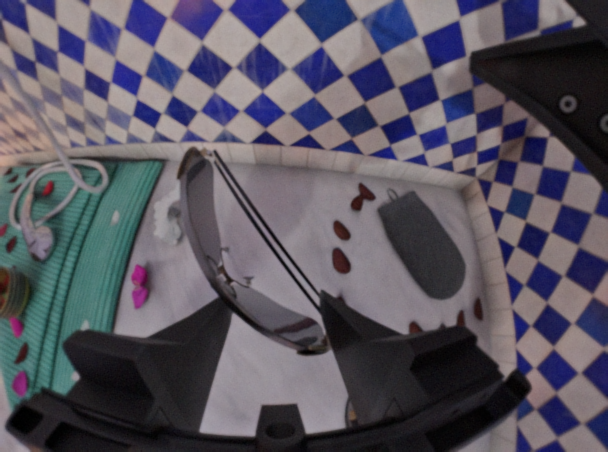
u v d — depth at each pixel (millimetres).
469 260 337
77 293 224
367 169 385
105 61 165
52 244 228
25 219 200
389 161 357
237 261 302
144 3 119
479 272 327
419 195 392
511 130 236
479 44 144
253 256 308
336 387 232
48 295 198
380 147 327
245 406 209
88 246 262
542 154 207
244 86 234
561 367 128
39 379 136
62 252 236
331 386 233
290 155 362
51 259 225
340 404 221
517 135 241
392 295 299
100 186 292
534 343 182
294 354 251
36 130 236
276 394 222
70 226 259
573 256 153
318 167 391
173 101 247
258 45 185
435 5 124
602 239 115
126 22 131
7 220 227
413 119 264
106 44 146
